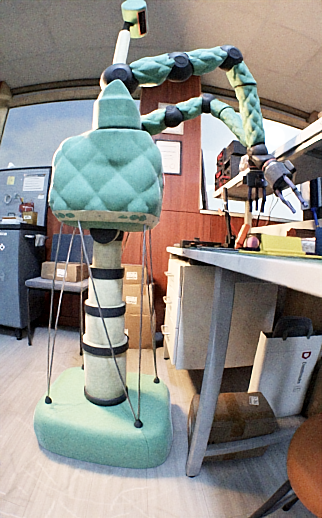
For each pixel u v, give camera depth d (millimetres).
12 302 1428
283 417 812
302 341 819
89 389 735
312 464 188
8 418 704
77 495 426
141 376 955
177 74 560
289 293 1143
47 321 1949
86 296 1969
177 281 1060
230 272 510
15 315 1433
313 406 756
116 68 515
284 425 755
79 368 966
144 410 714
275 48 1340
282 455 579
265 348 832
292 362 821
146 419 664
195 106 884
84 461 583
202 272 1035
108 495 448
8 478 408
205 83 2102
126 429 608
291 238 383
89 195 598
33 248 1655
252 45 1384
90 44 1520
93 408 695
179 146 1945
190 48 1574
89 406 703
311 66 1402
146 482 519
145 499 445
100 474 535
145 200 612
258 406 690
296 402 818
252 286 1051
